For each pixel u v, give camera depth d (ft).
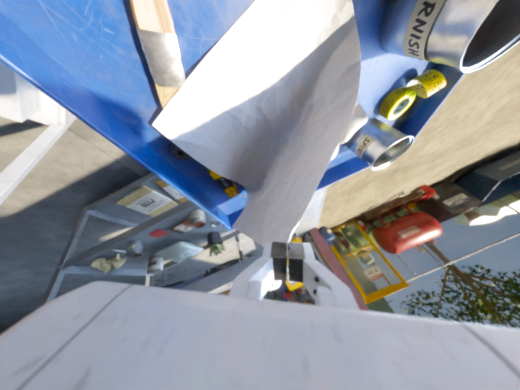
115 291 0.199
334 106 0.475
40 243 3.847
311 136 0.543
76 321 0.165
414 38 0.469
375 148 0.816
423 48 0.468
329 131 0.455
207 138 0.577
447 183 13.295
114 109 0.469
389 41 0.542
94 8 0.328
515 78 5.231
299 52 0.483
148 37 0.360
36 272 4.677
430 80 0.679
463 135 7.531
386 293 10.500
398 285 10.624
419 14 0.434
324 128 0.486
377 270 11.307
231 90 0.499
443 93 0.771
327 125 0.477
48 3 0.307
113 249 2.474
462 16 0.371
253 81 0.501
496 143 10.519
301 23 0.440
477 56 0.469
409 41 0.486
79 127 2.338
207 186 0.866
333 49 0.466
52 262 4.566
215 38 0.423
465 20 0.369
